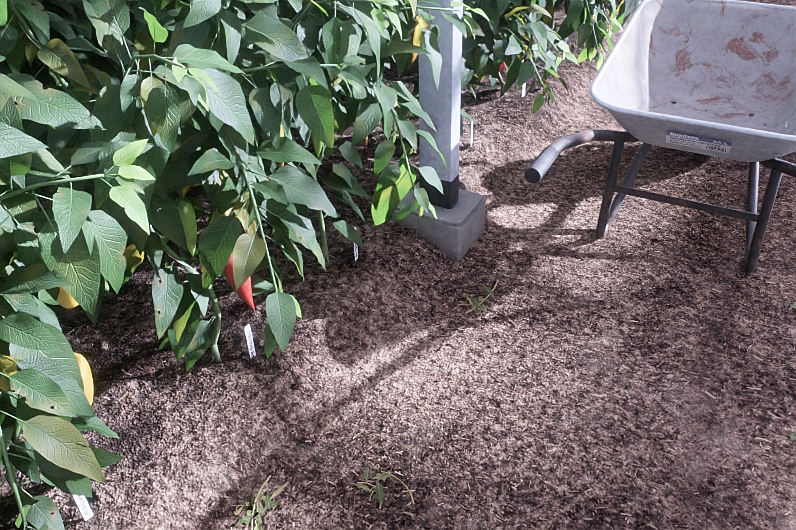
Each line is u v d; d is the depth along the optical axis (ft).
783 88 7.479
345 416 5.643
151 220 4.363
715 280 6.916
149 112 3.269
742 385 5.778
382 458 5.315
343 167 6.205
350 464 5.269
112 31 3.696
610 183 7.078
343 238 7.257
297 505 5.004
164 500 4.780
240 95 3.572
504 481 5.111
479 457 5.293
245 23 4.301
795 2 13.940
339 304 6.329
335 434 5.501
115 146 3.014
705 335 6.275
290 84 5.011
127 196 2.969
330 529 4.836
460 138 8.779
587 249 7.396
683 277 6.964
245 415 5.351
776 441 5.317
